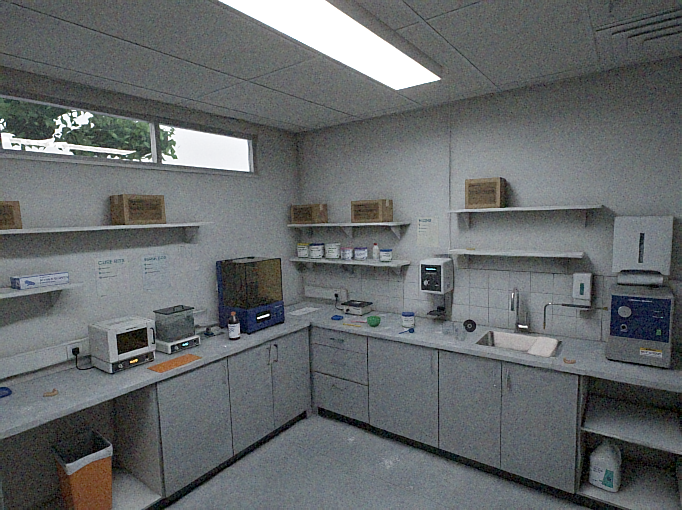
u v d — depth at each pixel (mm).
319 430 3362
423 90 2838
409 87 2761
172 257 3062
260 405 3060
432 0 1640
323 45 1874
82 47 1979
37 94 2364
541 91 2780
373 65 2144
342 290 3951
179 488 2520
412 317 3176
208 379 2665
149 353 2570
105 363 2398
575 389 2313
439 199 3302
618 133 2549
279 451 3077
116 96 2685
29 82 2297
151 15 1692
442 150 3243
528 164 2877
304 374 3471
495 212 3048
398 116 3443
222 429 2775
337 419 3522
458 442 2784
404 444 3120
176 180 3064
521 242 2960
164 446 2425
